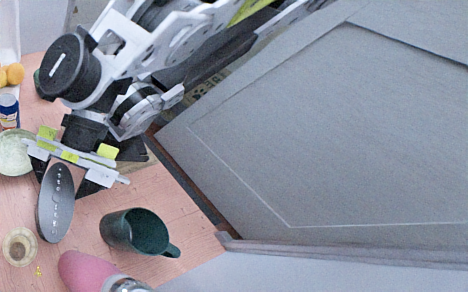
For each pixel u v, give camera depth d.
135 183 0.411
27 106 0.540
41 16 0.585
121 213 0.288
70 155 0.242
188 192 0.403
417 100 0.496
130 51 0.152
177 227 0.361
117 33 0.161
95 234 0.354
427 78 0.477
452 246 0.161
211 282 0.267
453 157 0.475
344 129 0.612
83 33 0.141
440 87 0.467
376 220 0.603
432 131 0.489
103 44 0.200
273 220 0.843
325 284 0.193
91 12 0.817
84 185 0.266
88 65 0.155
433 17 0.448
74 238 0.350
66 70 0.155
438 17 0.444
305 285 0.201
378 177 0.579
